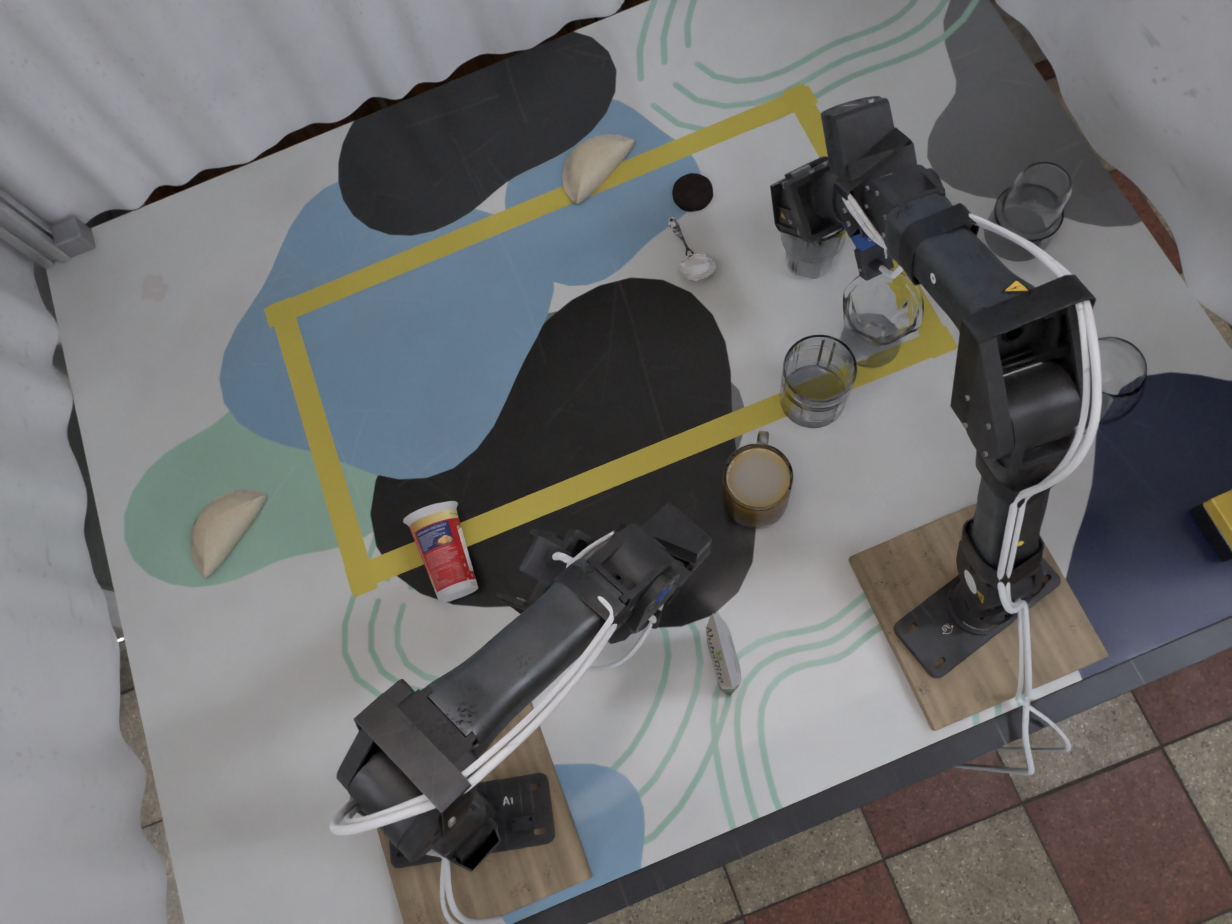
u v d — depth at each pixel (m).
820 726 1.052
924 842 1.826
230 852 1.079
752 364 1.193
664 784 1.051
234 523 1.180
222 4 1.151
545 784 1.040
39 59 1.124
